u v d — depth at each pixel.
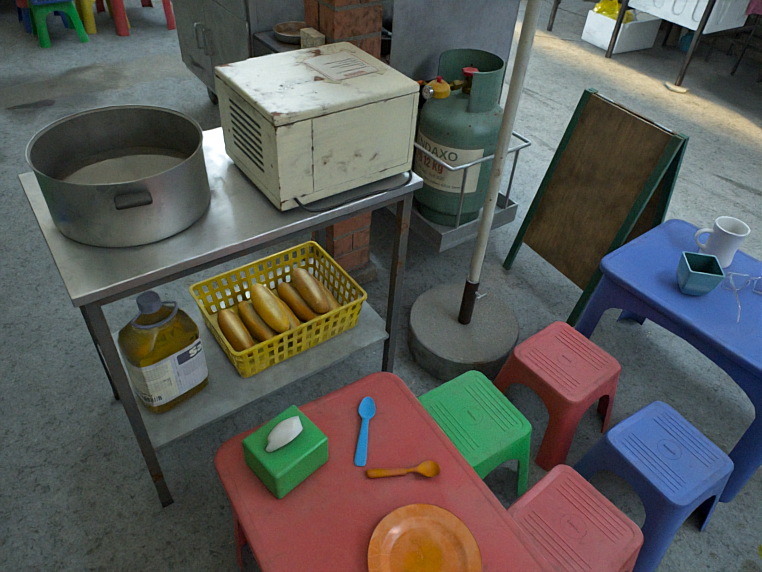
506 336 1.814
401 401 1.200
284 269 1.716
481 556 0.969
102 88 3.259
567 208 1.986
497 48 2.121
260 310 1.538
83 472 1.514
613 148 1.820
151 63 3.567
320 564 0.944
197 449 1.584
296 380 1.485
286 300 1.641
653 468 1.331
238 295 1.705
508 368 1.600
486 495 1.051
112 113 1.174
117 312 1.956
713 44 4.116
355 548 0.966
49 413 1.642
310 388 1.764
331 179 1.169
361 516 1.009
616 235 1.843
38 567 1.331
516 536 0.998
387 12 2.195
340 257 2.003
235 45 2.397
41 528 1.398
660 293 1.512
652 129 1.711
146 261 1.026
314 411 1.169
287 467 0.986
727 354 1.379
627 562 1.175
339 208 1.189
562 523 1.218
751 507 1.552
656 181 1.716
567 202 1.984
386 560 0.945
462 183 1.898
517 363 1.566
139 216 1.016
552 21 4.469
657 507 1.301
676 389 1.847
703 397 1.829
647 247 1.663
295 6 2.311
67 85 3.260
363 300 1.555
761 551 1.460
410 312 1.872
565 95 3.579
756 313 1.475
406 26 1.824
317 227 1.204
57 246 1.042
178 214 1.067
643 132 1.734
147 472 1.524
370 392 1.213
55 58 3.542
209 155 1.316
